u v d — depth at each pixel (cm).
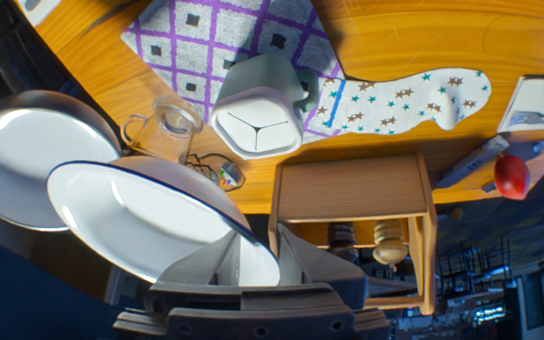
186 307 6.5
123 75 29.1
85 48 25.1
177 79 28.9
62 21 21.3
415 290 188.1
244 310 6.0
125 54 26.2
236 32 23.1
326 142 36.7
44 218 21.1
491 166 34.9
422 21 19.1
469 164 33.2
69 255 177.2
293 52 24.5
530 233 246.8
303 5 20.0
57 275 170.4
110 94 32.2
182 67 27.3
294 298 6.6
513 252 329.1
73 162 9.6
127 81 30.0
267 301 6.5
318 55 24.4
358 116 30.6
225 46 24.7
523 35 15.9
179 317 5.4
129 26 22.5
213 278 7.8
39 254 196.1
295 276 9.2
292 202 38.1
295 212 37.1
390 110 29.3
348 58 24.6
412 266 117.6
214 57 25.9
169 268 8.0
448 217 218.3
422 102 27.2
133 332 5.3
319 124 32.8
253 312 5.7
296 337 5.5
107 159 23.0
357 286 7.4
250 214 257.1
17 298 177.4
